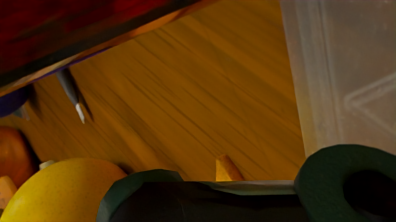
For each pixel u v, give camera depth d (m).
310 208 0.081
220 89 0.395
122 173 0.582
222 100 0.398
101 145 0.621
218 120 0.412
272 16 0.324
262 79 0.354
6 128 0.866
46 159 0.820
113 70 0.522
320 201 0.081
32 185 0.575
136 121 0.525
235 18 0.352
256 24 0.338
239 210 0.079
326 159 0.085
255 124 0.378
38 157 0.851
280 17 0.319
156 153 0.518
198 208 0.078
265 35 0.335
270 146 0.374
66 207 0.558
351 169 0.085
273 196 0.081
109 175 0.574
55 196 0.562
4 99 0.730
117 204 0.082
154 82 0.468
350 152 0.086
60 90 0.658
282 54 0.330
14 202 0.577
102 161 0.588
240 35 0.354
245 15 0.343
